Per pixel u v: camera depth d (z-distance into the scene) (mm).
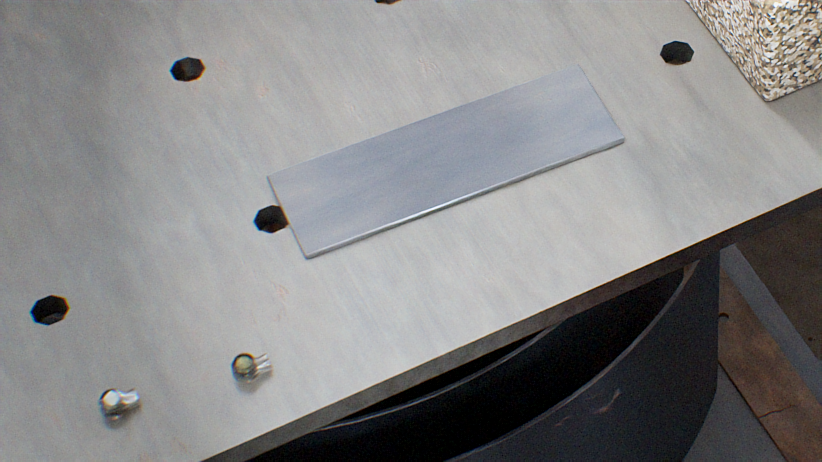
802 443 1639
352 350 966
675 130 1044
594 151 1035
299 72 1069
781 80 1045
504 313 978
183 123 1049
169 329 973
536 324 984
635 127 1046
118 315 978
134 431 940
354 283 989
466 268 994
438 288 987
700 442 1646
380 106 1055
